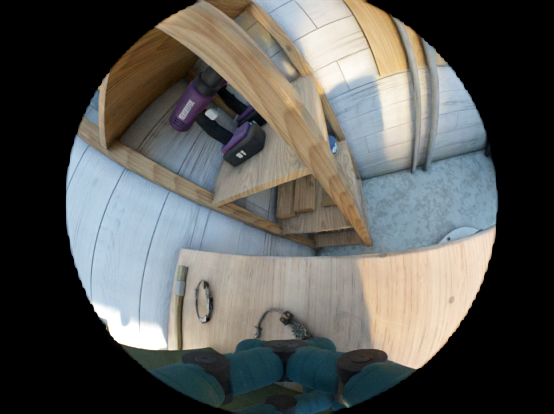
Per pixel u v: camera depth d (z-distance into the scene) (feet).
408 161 2.499
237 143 1.102
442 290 0.166
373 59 1.109
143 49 0.279
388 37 0.747
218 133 1.035
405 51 0.807
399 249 2.270
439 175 2.139
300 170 0.770
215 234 1.449
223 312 0.505
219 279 0.605
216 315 0.521
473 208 1.415
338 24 0.833
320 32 0.969
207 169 1.519
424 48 0.581
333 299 0.310
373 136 2.173
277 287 0.418
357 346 0.220
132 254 0.776
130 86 0.446
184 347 0.563
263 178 0.945
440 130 1.608
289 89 0.445
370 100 1.626
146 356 0.191
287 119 0.497
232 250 1.574
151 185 1.009
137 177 0.911
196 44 0.244
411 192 2.483
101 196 0.632
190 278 0.790
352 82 1.461
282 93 0.407
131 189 0.859
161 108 1.112
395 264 0.260
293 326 0.331
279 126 0.528
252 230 1.893
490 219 0.998
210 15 0.169
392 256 0.271
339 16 0.734
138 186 0.912
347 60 1.217
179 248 1.115
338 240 2.768
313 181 2.106
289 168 0.823
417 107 1.320
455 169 1.882
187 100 0.728
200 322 0.531
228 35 0.237
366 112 1.811
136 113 0.802
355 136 2.251
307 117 0.531
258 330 0.367
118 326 0.434
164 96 1.132
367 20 0.651
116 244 0.685
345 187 0.884
